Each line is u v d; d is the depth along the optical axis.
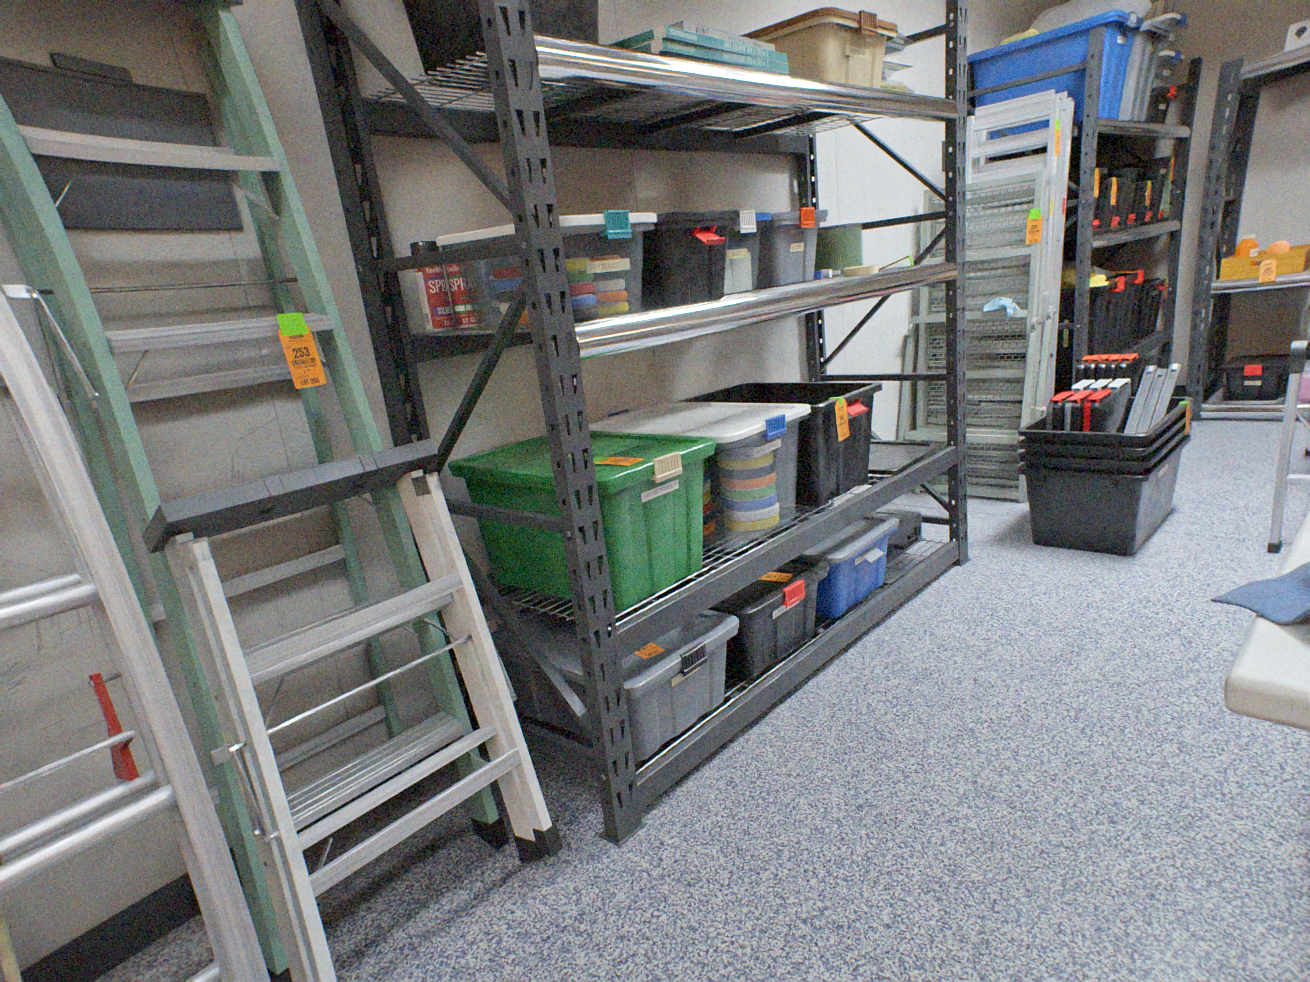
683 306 1.947
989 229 3.819
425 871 1.838
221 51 1.613
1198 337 4.849
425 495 1.647
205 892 1.260
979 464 4.057
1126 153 5.387
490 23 1.459
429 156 2.046
